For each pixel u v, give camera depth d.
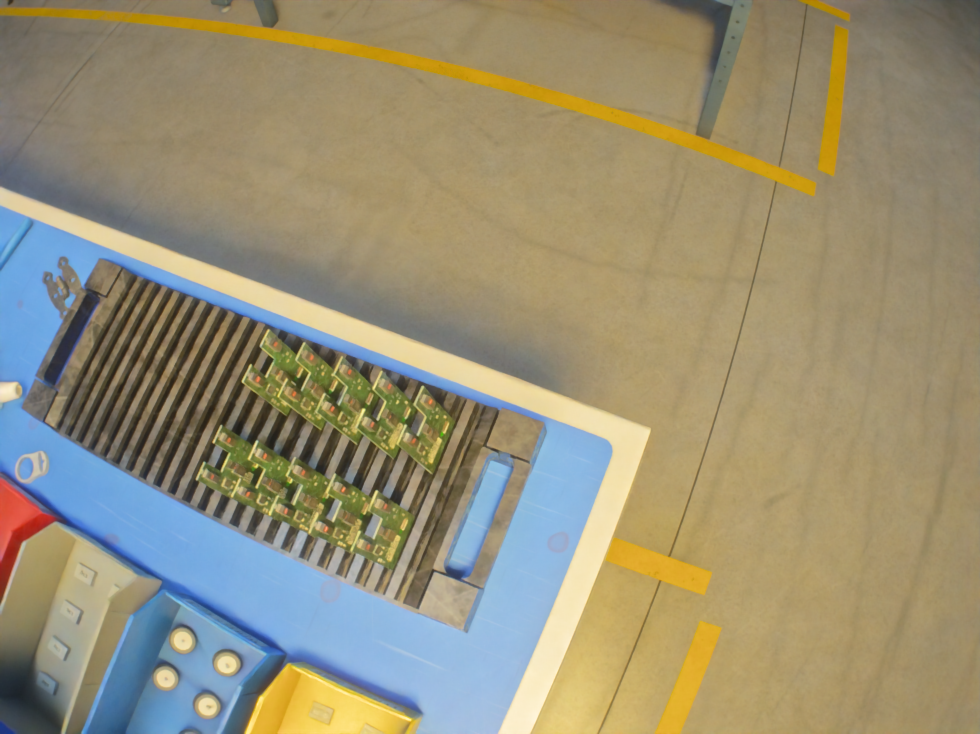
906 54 1.898
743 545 1.392
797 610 1.334
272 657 0.500
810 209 1.674
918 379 1.500
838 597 1.336
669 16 1.940
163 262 0.670
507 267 1.639
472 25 1.940
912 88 1.839
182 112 1.880
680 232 1.658
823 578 1.354
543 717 1.288
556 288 1.615
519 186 1.719
